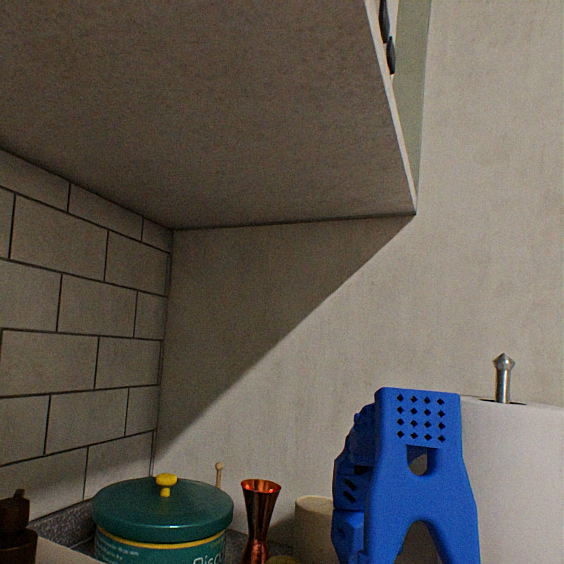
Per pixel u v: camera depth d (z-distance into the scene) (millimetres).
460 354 580
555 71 563
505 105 581
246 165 486
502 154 578
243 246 732
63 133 445
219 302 743
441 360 589
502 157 577
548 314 542
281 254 701
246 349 714
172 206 651
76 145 471
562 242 542
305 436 661
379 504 281
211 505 533
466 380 575
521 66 578
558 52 565
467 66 605
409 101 613
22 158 518
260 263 716
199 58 312
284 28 277
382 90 334
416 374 601
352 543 447
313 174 497
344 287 653
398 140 409
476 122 594
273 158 464
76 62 328
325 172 490
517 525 433
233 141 432
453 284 590
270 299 703
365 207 595
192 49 304
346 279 652
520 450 436
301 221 677
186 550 485
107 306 649
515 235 564
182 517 493
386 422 295
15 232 512
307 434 659
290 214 647
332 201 580
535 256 553
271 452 682
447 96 612
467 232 588
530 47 577
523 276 556
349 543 450
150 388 750
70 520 595
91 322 622
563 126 553
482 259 578
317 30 277
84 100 380
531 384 544
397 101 620
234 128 407
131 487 576
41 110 403
